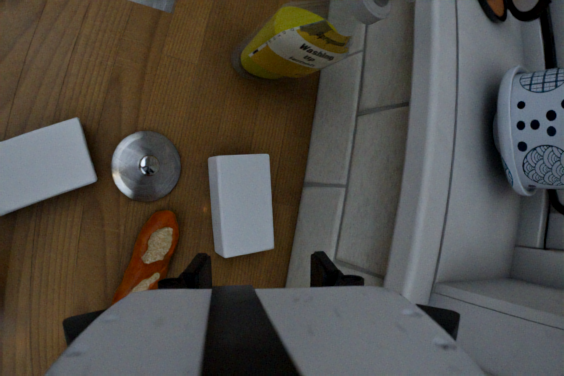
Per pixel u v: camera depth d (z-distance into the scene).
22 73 0.233
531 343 0.147
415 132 0.216
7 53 0.223
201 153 0.324
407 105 0.263
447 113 0.213
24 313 0.244
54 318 0.258
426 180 0.205
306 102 0.382
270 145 0.362
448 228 0.220
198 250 0.328
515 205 0.293
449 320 0.103
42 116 0.247
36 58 0.238
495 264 0.274
